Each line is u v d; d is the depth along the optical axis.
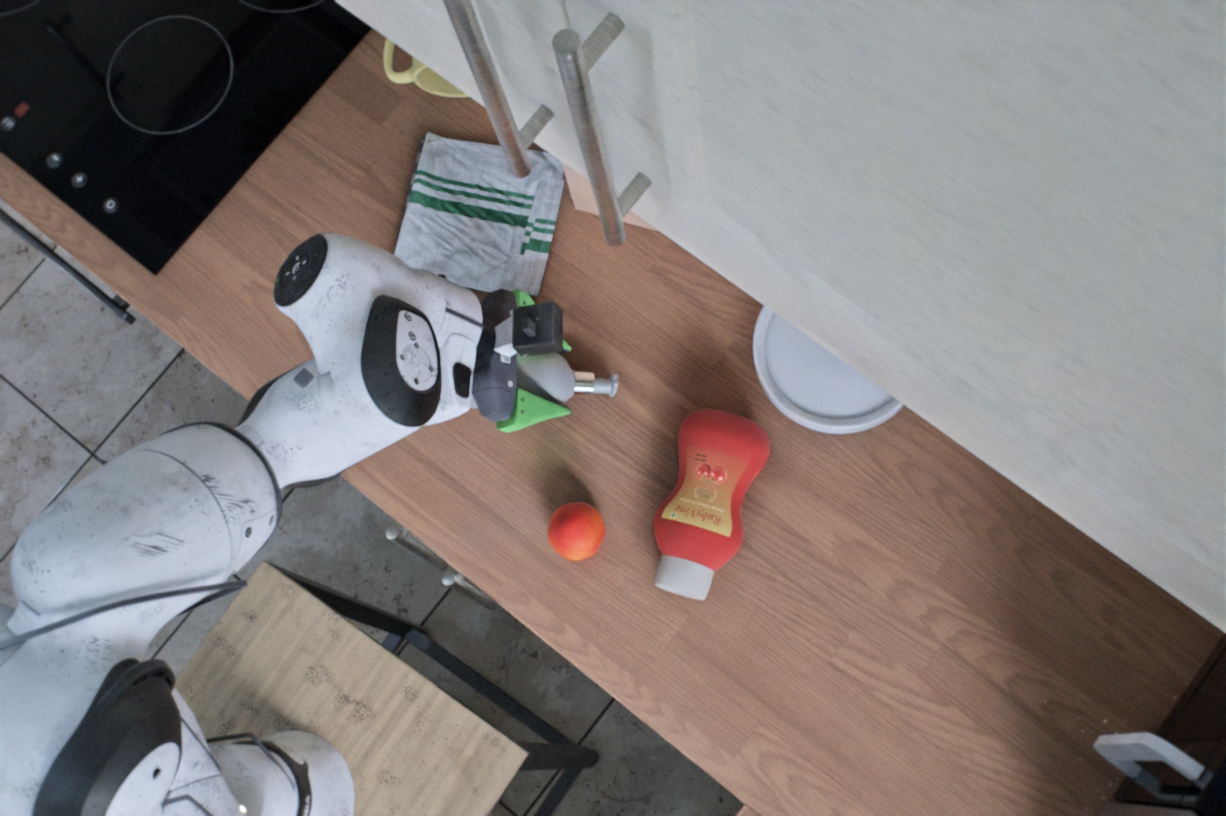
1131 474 0.750
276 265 1.462
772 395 1.358
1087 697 1.283
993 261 0.640
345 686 1.497
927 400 0.863
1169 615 1.295
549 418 1.331
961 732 1.285
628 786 2.180
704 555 1.292
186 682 1.513
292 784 1.324
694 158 0.788
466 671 2.114
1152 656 1.287
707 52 0.660
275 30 1.527
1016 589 1.313
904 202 0.652
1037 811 1.262
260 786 1.242
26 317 2.471
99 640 0.835
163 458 0.893
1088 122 0.489
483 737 1.471
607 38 0.679
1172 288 0.548
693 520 1.300
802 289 0.845
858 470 1.355
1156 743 1.061
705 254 0.922
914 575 1.325
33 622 0.834
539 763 1.598
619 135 0.834
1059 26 0.453
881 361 0.859
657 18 0.650
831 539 1.340
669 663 1.324
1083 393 0.700
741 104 0.685
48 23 1.554
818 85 0.609
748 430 1.322
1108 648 1.292
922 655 1.305
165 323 1.456
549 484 1.378
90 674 0.824
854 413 1.353
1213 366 0.580
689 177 0.813
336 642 1.510
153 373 2.423
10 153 1.517
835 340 0.887
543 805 2.054
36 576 0.825
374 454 1.401
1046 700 1.286
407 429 1.117
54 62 1.541
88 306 2.466
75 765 0.796
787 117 0.660
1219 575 0.772
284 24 1.528
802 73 0.610
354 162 1.484
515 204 1.447
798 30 0.578
